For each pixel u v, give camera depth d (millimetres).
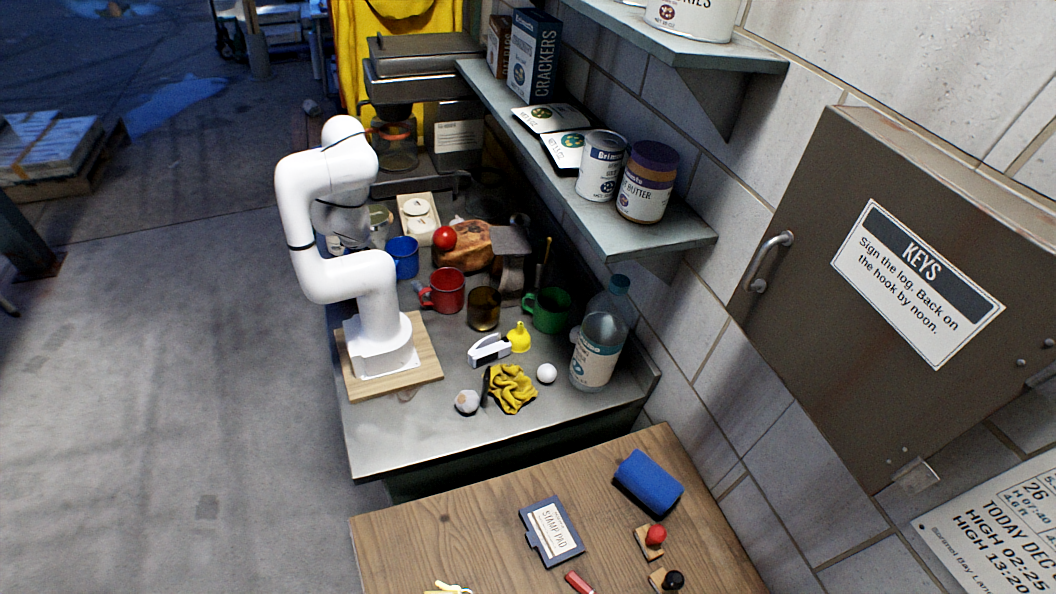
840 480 615
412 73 1241
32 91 3864
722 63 531
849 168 446
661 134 863
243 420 1833
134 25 5544
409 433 950
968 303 358
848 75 495
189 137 3403
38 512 1442
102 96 3882
